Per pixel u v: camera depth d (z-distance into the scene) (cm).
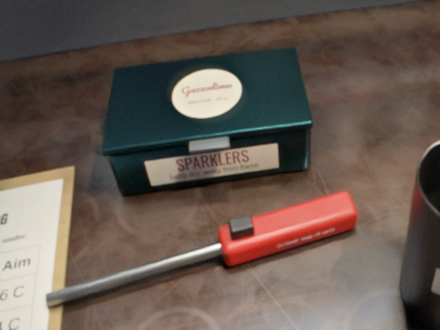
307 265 38.8
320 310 36.5
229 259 37.6
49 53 55.7
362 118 49.2
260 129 40.7
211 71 45.2
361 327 35.7
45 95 51.1
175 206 42.2
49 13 52.7
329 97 51.1
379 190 43.6
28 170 44.5
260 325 35.7
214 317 36.0
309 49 56.3
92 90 51.6
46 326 34.8
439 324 34.7
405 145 47.0
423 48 56.7
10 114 49.2
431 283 32.4
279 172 44.3
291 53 47.0
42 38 54.3
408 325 35.8
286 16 60.1
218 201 42.6
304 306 36.6
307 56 55.4
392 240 40.3
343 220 39.4
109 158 39.9
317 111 49.8
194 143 39.8
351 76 53.3
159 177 41.9
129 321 35.6
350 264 38.9
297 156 43.4
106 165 45.0
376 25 59.5
